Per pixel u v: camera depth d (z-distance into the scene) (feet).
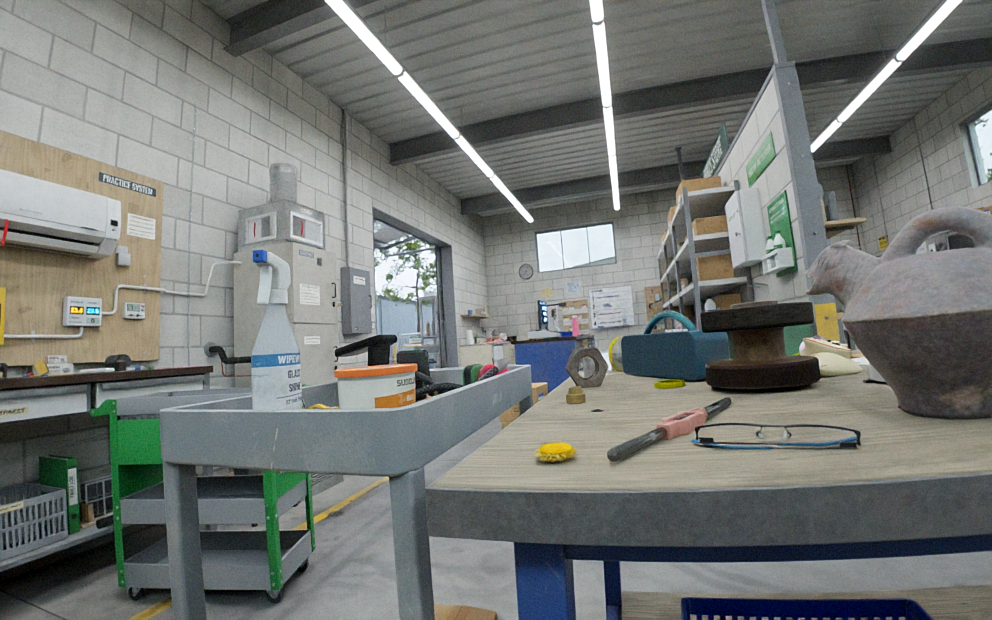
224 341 9.562
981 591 2.845
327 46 11.692
